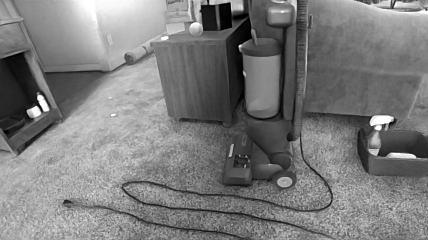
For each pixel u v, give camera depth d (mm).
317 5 934
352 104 1203
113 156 1264
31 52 1368
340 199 886
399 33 878
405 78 1046
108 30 2493
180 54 1214
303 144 1206
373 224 772
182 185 1052
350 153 1111
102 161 1234
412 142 1019
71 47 2624
